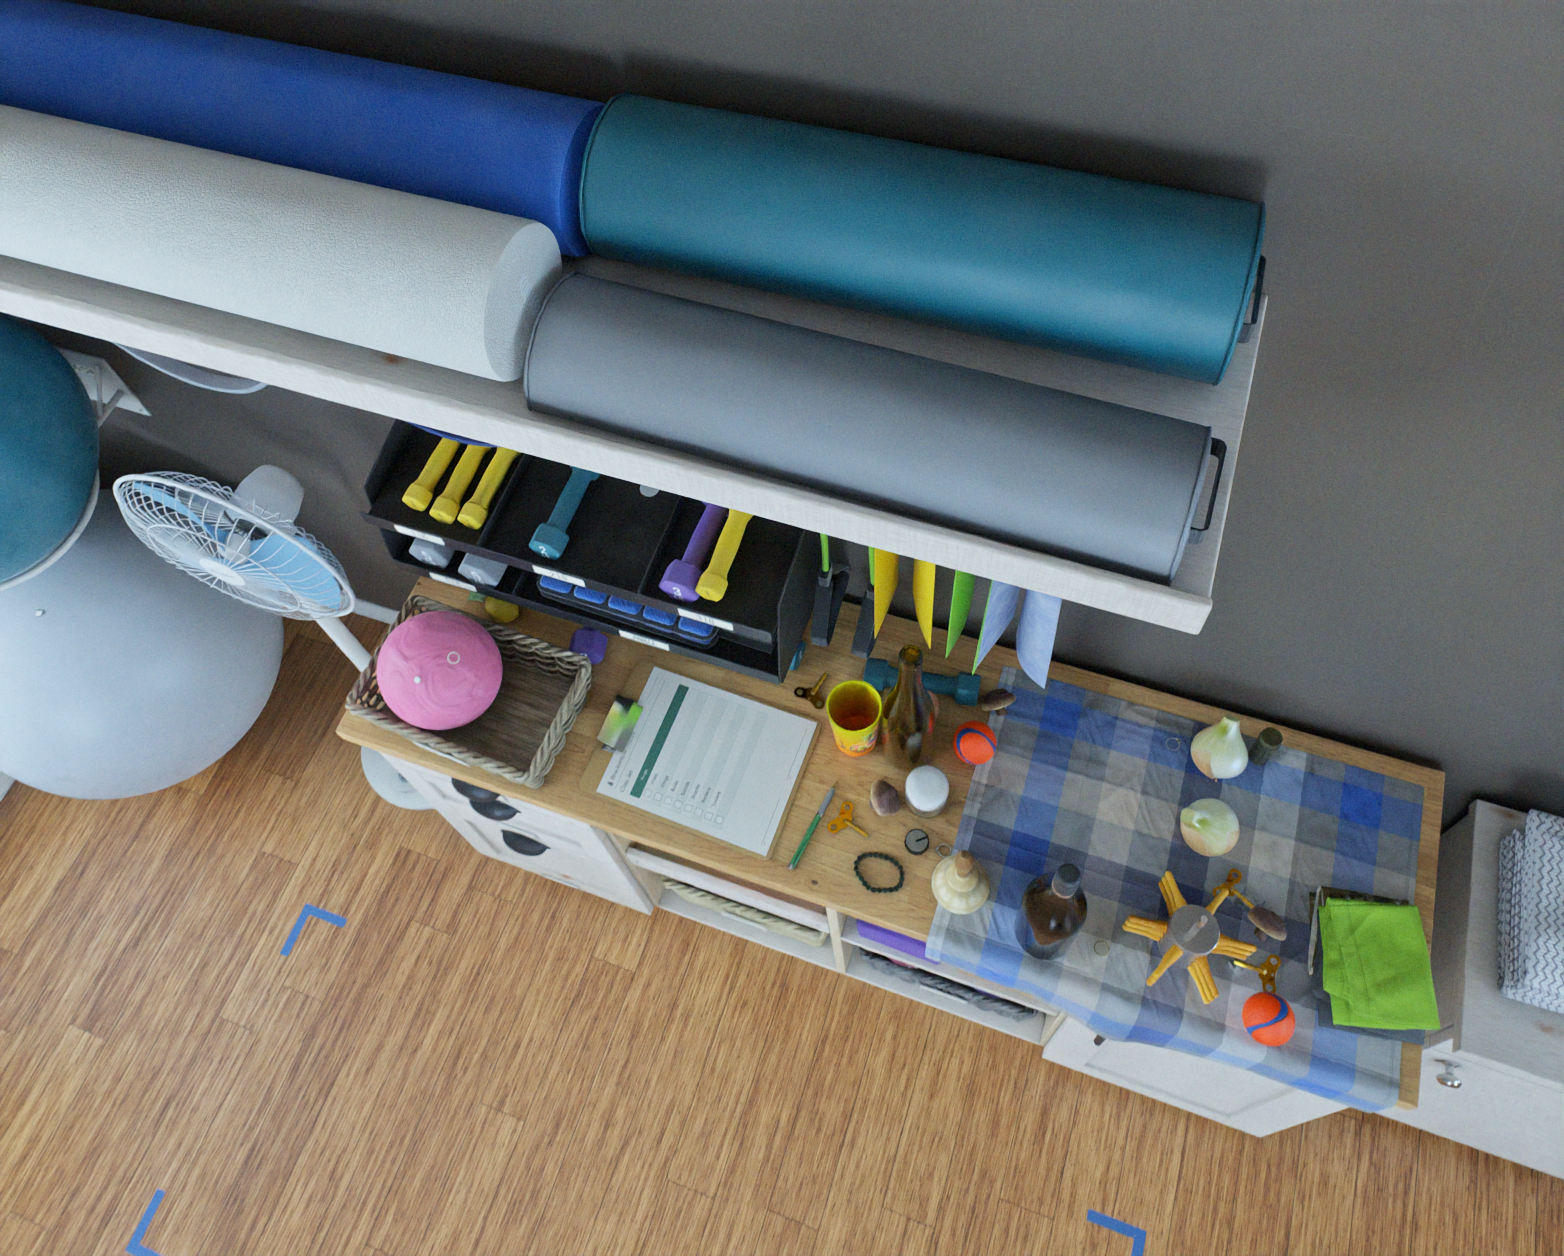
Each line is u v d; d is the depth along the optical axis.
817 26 1.112
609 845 2.170
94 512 2.512
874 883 1.808
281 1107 2.512
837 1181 2.362
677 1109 2.450
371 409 1.236
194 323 1.286
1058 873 1.508
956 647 1.991
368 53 1.351
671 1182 2.384
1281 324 1.218
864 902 1.796
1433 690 1.681
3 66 1.333
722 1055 2.494
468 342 1.112
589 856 2.266
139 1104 2.537
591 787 1.916
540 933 2.649
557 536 1.794
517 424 1.157
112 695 2.384
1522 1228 2.236
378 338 1.156
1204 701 1.940
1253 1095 2.030
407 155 1.211
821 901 1.806
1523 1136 2.063
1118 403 1.139
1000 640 2.010
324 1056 2.556
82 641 2.364
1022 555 1.041
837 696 1.862
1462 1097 1.994
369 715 1.918
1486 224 1.042
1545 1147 2.072
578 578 1.784
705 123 1.152
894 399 1.065
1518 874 1.730
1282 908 1.744
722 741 1.937
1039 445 1.031
